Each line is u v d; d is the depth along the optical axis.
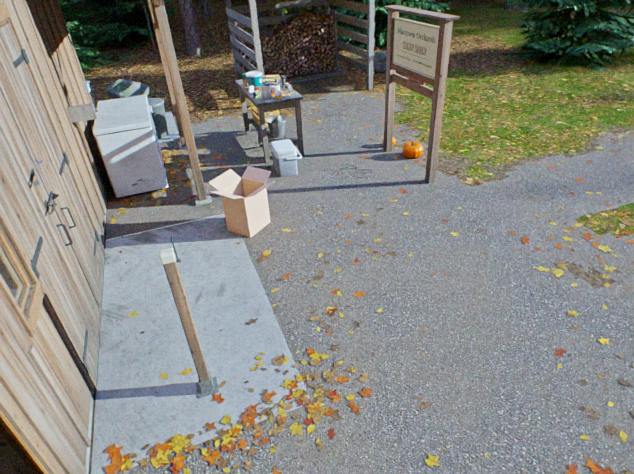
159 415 2.699
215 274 3.850
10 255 2.176
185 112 4.390
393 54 5.180
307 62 9.428
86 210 3.916
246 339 3.189
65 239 3.078
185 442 2.538
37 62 3.467
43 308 2.355
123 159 4.892
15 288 2.308
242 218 4.221
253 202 4.199
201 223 4.586
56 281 2.672
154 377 2.944
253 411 2.689
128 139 4.802
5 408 1.713
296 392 2.784
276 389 2.814
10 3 3.189
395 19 4.959
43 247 2.595
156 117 6.550
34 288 2.280
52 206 2.828
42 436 1.942
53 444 2.018
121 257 4.141
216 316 3.406
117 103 5.458
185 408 2.731
